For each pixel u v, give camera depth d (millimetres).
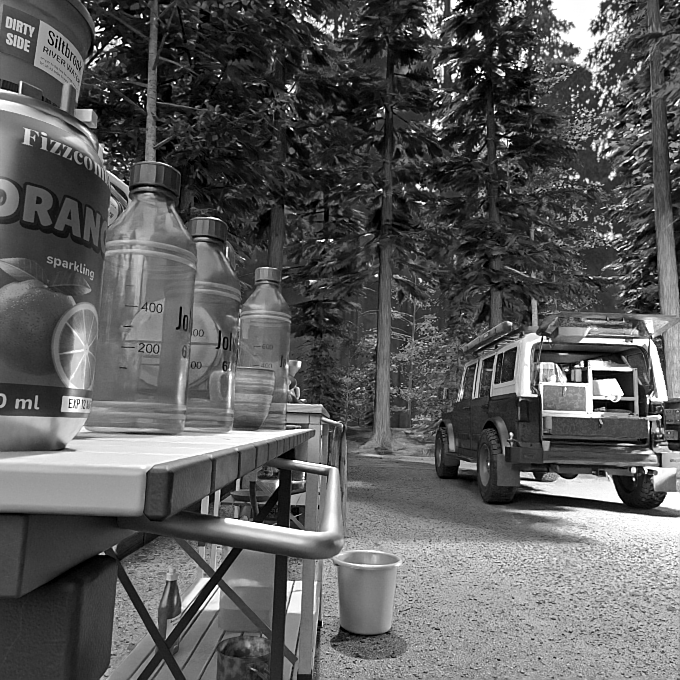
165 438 342
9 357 176
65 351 190
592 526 5082
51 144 189
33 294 182
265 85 10164
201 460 181
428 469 11206
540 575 3298
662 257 12712
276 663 1018
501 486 6148
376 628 2258
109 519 207
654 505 6264
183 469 157
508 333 6775
